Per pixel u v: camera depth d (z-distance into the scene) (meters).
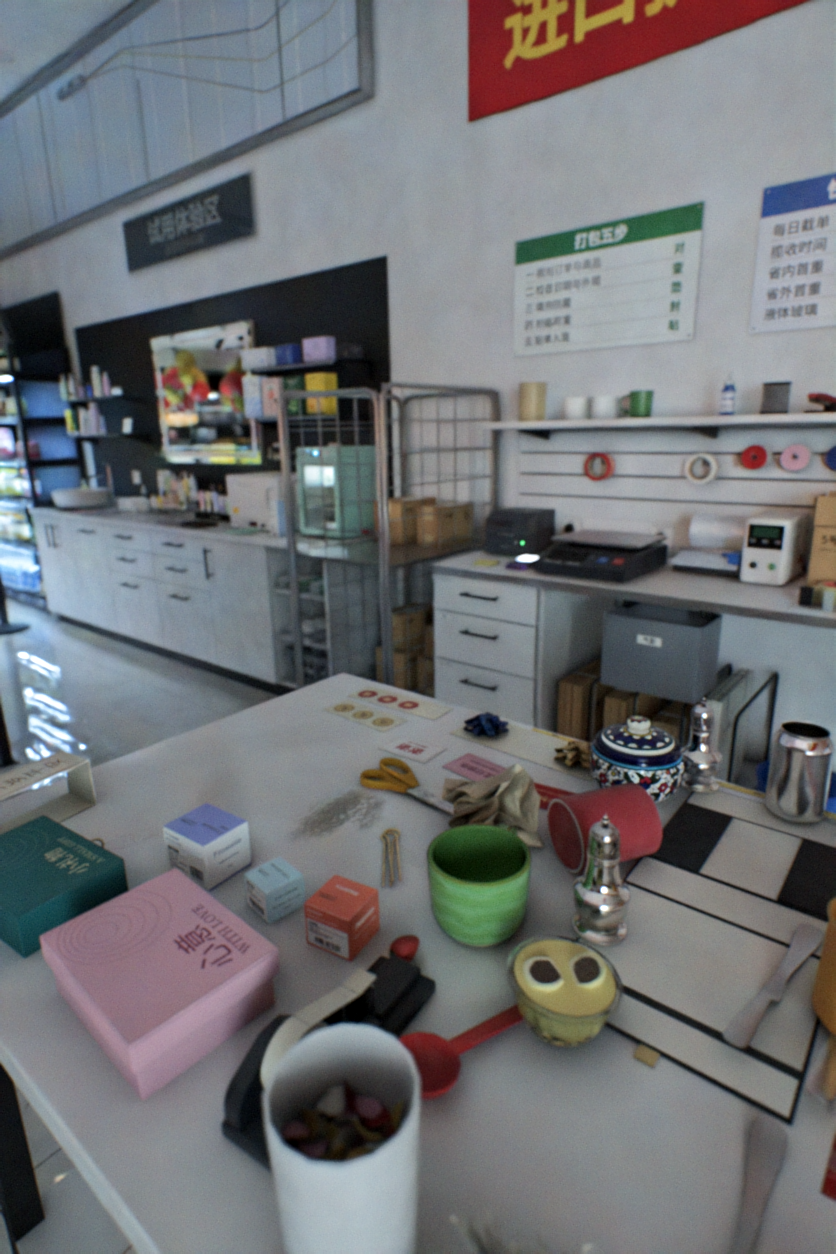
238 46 3.364
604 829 0.631
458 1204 0.434
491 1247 0.389
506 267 2.740
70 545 4.663
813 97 2.011
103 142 4.229
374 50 2.902
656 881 0.734
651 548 2.289
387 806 0.897
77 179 4.503
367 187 3.078
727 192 2.202
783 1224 0.419
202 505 4.126
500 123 2.625
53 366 5.222
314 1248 0.357
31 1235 0.969
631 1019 0.563
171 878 0.665
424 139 2.845
